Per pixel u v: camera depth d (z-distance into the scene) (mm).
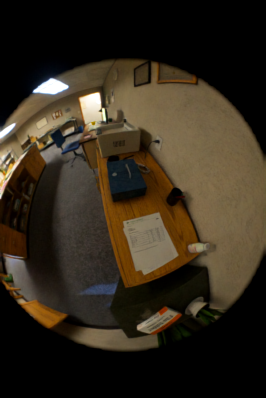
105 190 593
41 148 2668
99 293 782
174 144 458
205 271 316
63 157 2158
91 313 567
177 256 396
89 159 1350
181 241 433
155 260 396
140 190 509
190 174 431
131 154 778
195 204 452
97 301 709
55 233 1157
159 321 163
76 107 2037
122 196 523
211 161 256
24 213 1152
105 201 559
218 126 122
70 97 1368
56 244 1076
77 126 2995
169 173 642
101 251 1073
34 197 1514
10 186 687
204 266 363
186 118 253
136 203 547
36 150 1410
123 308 263
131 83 348
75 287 788
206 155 270
